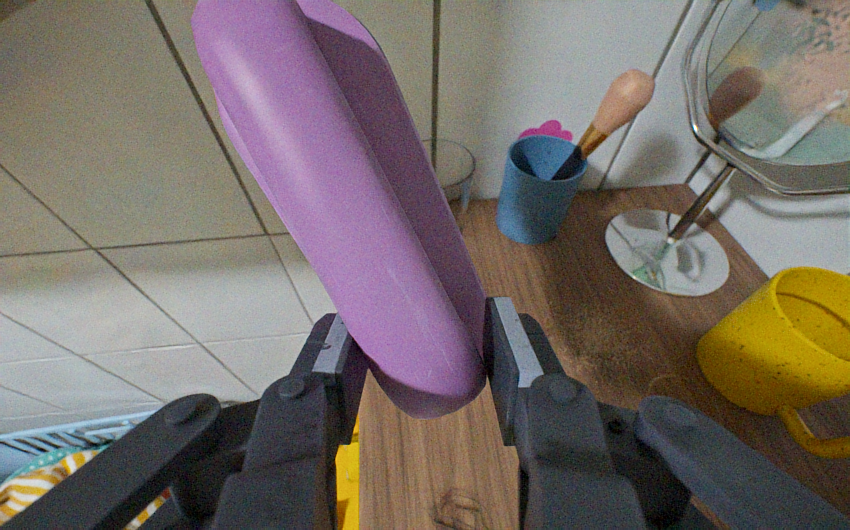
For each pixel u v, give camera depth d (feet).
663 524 0.217
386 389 0.291
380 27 0.908
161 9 0.834
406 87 1.033
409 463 0.829
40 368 2.093
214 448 0.213
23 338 1.834
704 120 1.225
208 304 1.767
